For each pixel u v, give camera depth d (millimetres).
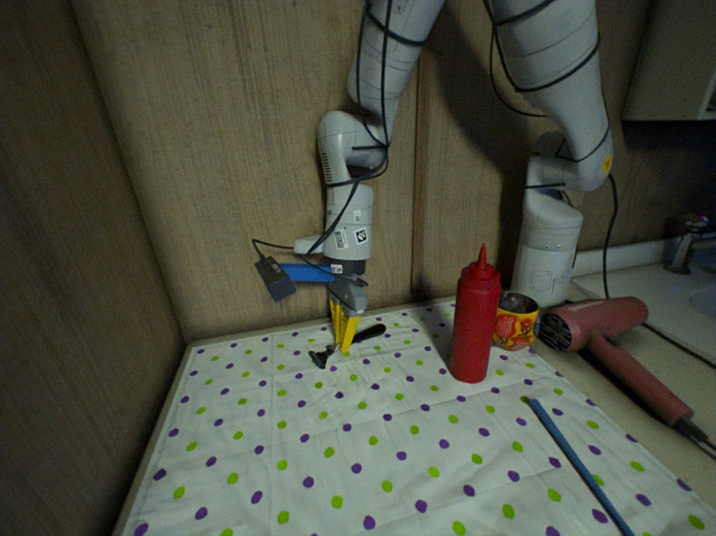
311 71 458
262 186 503
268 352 533
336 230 451
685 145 691
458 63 505
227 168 480
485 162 585
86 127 366
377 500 320
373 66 349
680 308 612
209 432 398
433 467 348
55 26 335
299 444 379
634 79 587
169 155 454
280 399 442
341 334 505
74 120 346
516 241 677
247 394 452
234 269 545
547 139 500
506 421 396
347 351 515
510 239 671
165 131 442
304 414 418
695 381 447
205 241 514
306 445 377
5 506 216
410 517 304
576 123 405
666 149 682
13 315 241
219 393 456
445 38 486
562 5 311
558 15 315
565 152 473
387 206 570
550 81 366
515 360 496
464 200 606
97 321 338
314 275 461
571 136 420
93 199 360
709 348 507
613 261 751
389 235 594
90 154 366
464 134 554
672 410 372
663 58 539
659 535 286
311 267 458
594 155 443
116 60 400
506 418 400
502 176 606
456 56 500
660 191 726
